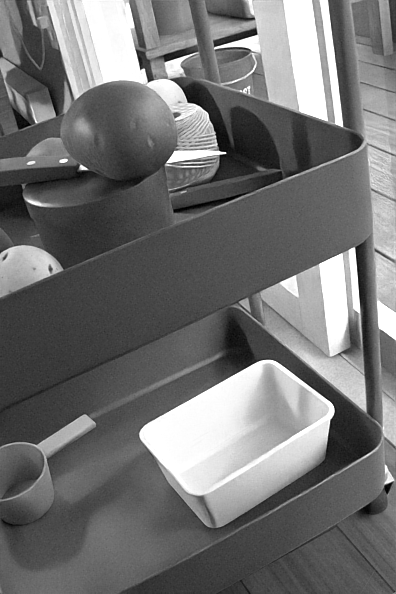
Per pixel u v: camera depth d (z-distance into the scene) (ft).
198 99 2.257
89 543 2.188
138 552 2.123
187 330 2.766
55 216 1.437
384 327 2.984
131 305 1.369
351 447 2.312
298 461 2.179
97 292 1.320
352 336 3.266
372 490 2.080
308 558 2.375
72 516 2.301
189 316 1.447
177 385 2.788
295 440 2.085
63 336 1.326
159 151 1.341
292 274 1.534
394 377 3.035
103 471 2.458
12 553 2.202
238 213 1.392
